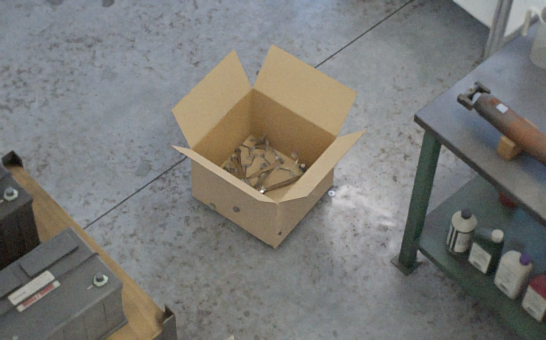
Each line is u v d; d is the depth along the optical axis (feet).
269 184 16.207
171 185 16.179
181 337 14.879
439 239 14.989
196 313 15.074
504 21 16.502
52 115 16.818
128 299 9.082
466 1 17.155
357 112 16.953
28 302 8.412
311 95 15.514
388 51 17.613
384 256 15.605
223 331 14.937
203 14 17.959
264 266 15.484
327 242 15.711
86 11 17.948
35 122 16.742
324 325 15.013
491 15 17.010
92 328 8.670
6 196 8.766
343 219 15.920
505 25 16.547
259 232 15.604
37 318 8.343
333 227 15.845
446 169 16.418
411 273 15.467
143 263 15.475
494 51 16.871
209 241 15.684
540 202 12.539
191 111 15.172
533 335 14.247
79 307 8.399
